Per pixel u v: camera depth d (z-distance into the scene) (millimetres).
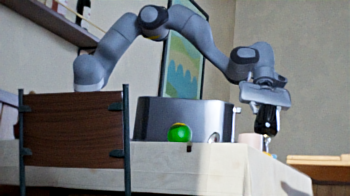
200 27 2400
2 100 2606
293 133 4953
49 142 1545
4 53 2652
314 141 4866
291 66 5101
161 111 2110
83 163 1494
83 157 1495
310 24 5123
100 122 1478
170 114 2106
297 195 2197
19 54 2743
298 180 2224
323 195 4733
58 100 1530
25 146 1597
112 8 3493
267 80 2306
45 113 1553
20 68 2747
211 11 4909
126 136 1453
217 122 2092
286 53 5148
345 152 4744
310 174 2054
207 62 4812
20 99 1608
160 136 2087
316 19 5112
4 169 2012
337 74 4923
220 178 1703
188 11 2429
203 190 1710
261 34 5287
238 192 1672
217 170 1713
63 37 3020
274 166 1938
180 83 4305
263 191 1805
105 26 3420
